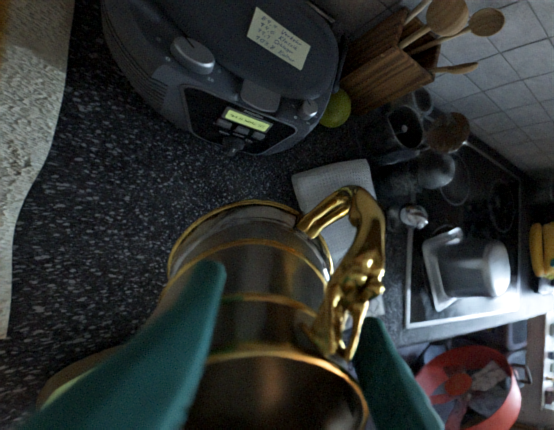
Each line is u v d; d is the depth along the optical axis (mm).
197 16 215
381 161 584
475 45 502
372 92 460
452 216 782
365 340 112
